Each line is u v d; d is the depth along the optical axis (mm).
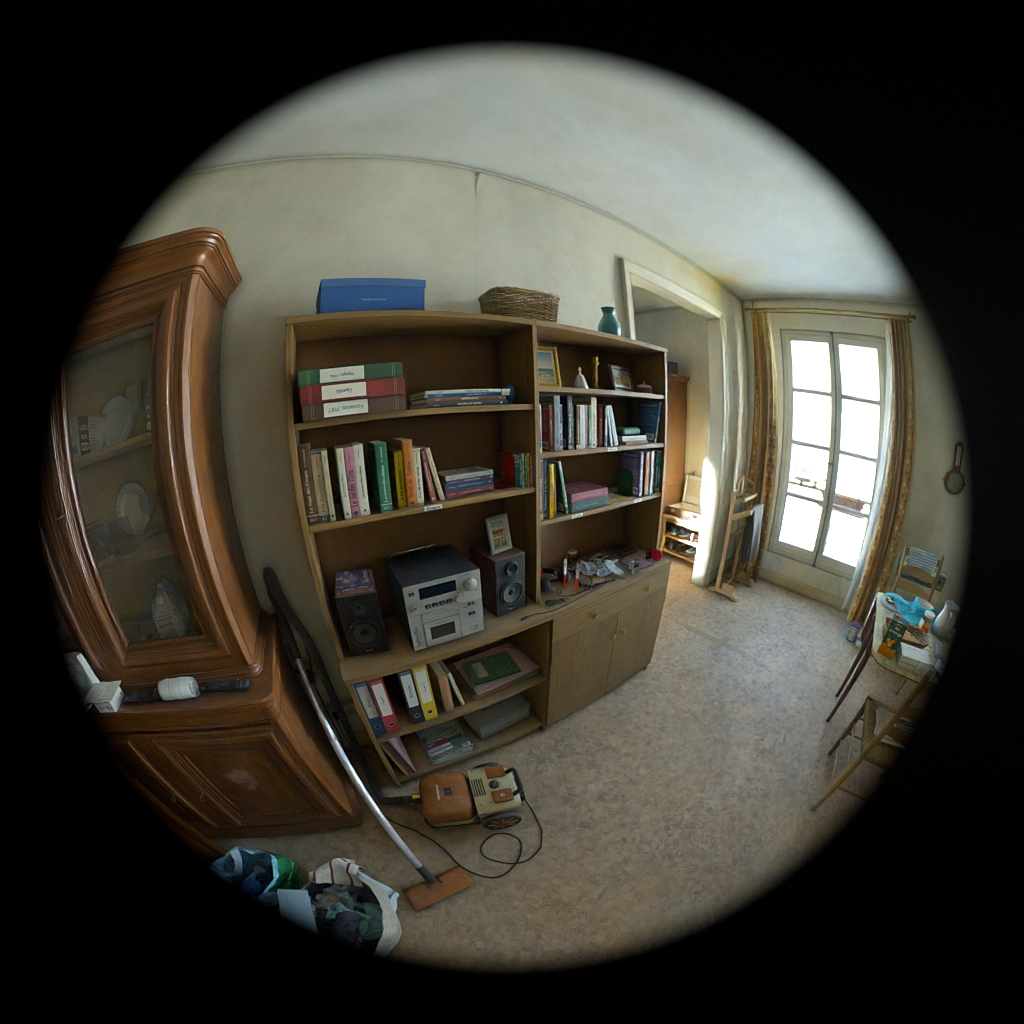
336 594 1016
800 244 1049
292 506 1088
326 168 730
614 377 1492
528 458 1264
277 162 602
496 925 515
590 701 1685
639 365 1659
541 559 1702
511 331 1217
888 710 599
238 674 727
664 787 1101
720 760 1152
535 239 1291
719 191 907
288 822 759
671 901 503
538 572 1382
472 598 1181
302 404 788
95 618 419
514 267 1286
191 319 497
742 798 878
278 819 741
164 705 502
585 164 963
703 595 2734
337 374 823
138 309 371
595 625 1503
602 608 1497
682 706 1596
